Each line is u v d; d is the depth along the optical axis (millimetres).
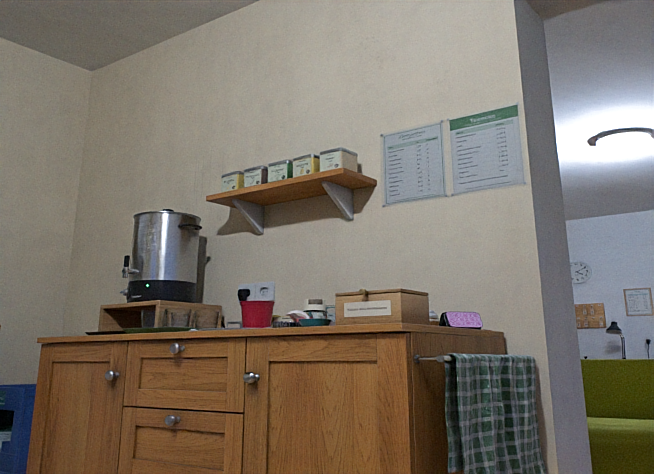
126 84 3127
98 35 2970
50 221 3022
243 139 2550
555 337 1751
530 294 1746
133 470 1755
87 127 3246
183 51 2917
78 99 3253
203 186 2627
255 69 2603
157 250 2268
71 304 2980
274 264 2307
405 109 2125
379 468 1331
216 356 1669
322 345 1483
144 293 2231
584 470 1746
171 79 2921
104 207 3001
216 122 2670
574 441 1726
